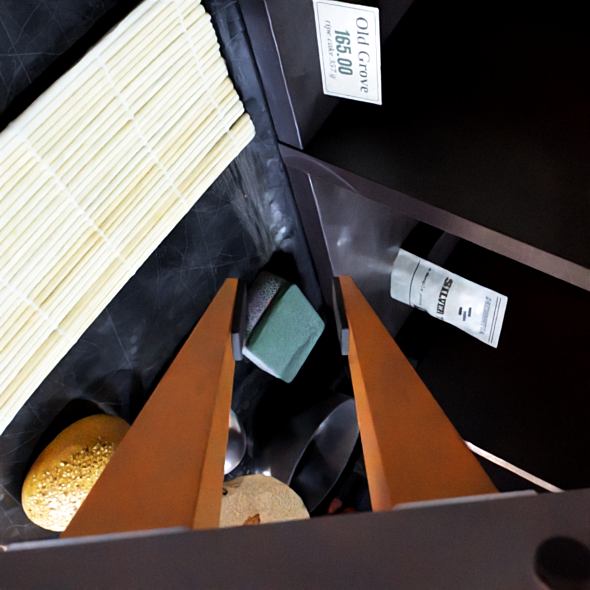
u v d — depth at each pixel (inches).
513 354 31.35
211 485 4.24
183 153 14.58
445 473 4.02
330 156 17.67
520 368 30.94
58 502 14.52
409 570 2.37
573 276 16.07
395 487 3.87
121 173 13.24
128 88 12.49
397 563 2.39
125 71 12.24
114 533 3.22
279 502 19.52
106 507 3.56
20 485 14.72
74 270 13.14
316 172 18.18
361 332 5.86
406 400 4.80
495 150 17.74
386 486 3.91
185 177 14.88
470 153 17.69
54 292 12.92
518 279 33.71
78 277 13.28
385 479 3.94
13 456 14.17
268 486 19.69
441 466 4.08
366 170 17.38
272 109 17.01
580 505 2.74
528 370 30.88
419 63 19.76
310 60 16.41
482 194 16.88
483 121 18.36
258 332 19.22
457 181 17.14
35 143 11.24
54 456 14.44
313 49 16.33
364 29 15.78
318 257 22.31
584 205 16.65
